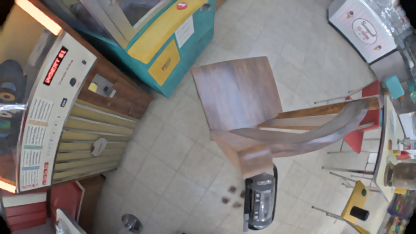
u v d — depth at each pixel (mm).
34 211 424
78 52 335
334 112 344
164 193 1139
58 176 428
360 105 211
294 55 1313
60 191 672
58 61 267
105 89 604
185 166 1172
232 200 1131
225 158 1180
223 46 1313
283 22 1382
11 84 154
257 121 765
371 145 1167
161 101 1242
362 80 1306
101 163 833
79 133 534
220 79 794
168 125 1215
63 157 451
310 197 1114
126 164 1169
